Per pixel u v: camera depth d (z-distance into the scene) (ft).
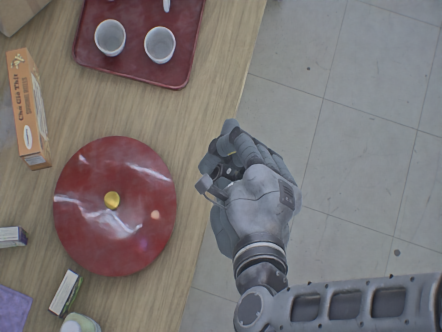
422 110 8.785
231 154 4.793
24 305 5.996
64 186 5.963
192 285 8.460
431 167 8.680
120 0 6.395
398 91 8.820
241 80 6.306
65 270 6.055
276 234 4.318
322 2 8.988
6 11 5.974
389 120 8.765
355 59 8.879
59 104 6.268
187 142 6.222
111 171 5.929
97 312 6.004
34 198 6.145
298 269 8.493
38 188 6.158
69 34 6.363
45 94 6.281
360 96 8.809
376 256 8.519
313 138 8.729
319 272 8.488
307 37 8.919
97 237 5.853
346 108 8.786
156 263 6.066
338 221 8.579
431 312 3.385
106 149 6.001
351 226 8.571
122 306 6.012
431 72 8.857
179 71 6.299
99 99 6.276
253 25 6.382
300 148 8.710
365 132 8.742
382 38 8.920
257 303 4.009
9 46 6.345
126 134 6.231
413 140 8.729
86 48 6.328
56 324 5.988
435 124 8.760
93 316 5.999
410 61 8.877
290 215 4.343
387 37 8.922
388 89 8.823
